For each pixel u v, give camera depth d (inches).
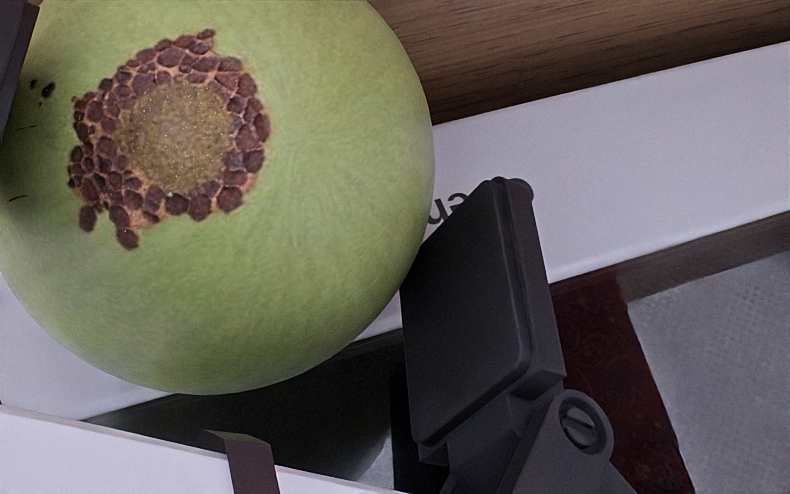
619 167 8.77
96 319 5.56
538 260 6.05
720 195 8.66
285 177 5.20
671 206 8.57
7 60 4.64
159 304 5.37
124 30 5.24
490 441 5.67
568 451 5.34
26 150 5.35
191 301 5.36
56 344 7.66
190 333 5.52
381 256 5.84
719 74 9.41
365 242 5.65
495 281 5.98
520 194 6.37
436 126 8.93
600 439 5.64
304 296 5.56
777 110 9.21
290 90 5.23
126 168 5.06
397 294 8.02
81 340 5.81
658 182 8.70
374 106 5.58
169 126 5.00
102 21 5.33
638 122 9.04
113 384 7.51
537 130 8.94
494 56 9.36
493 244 6.13
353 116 5.44
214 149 5.04
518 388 5.62
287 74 5.25
